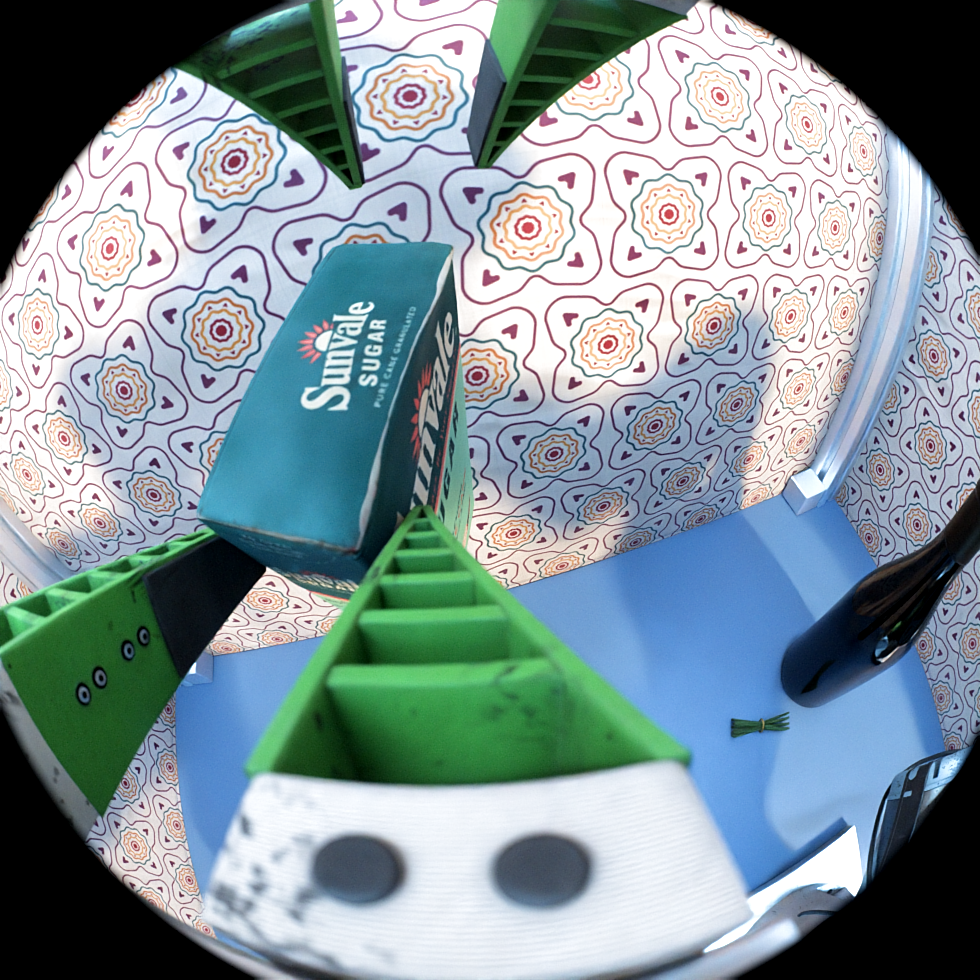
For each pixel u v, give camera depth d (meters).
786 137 0.136
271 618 0.389
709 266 0.212
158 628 0.056
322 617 0.407
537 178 0.161
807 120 0.120
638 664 0.368
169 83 0.059
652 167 0.160
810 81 0.090
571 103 0.130
